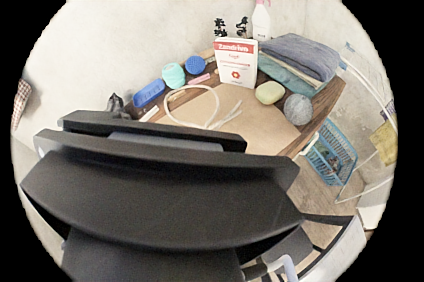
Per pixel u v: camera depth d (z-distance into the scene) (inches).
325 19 13.22
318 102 10.23
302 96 8.08
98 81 12.58
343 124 29.28
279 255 17.78
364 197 17.95
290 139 9.43
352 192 23.81
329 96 10.11
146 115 14.10
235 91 13.07
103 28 8.02
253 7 14.13
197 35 15.56
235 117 11.63
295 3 13.97
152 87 17.06
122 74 14.24
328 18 12.01
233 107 12.18
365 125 18.72
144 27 11.06
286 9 15.53
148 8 9.18
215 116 11.84
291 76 11.95
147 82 17.52
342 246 4.12
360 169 24.52
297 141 9.30
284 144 9.40
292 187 34.54
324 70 7.21
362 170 23.33
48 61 5.05
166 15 11.11
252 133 10.54
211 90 13.54
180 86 15.46
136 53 13.26
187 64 14.32
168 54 15.91
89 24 6.34
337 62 7.55
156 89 16.63
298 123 8.71
